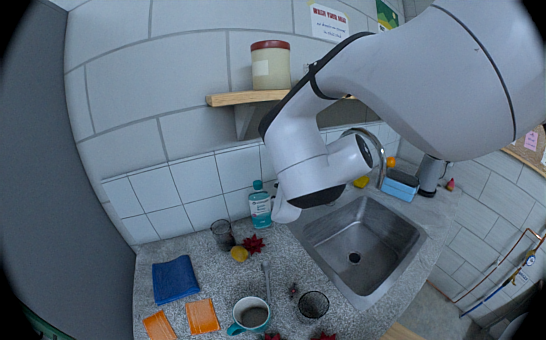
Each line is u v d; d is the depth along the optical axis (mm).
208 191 527
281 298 346
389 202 656
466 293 392
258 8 366
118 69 265
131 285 337
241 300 272
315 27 462
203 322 263
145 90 332
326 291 352
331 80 139
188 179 479
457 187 652
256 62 333
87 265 183
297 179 229
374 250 605
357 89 113
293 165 238
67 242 144
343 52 116
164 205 468
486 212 429
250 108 342
